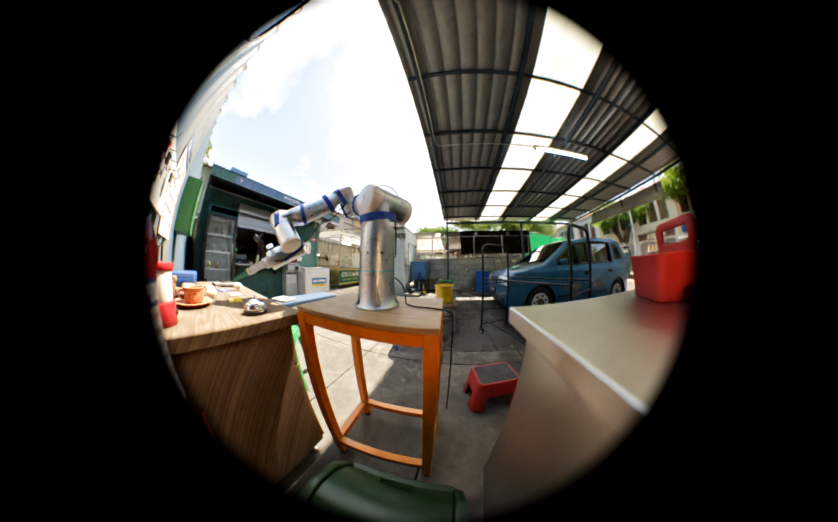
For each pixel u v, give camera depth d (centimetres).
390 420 56.0
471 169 271.8
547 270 207.0
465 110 145.1
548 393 13.0
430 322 33.1
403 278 474.3
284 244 47.7
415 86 115.6
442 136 197.3
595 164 153.8
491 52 61.6
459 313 277.6
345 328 33.0
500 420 49.5
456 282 571.3
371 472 12.9
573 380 7.8
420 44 63.5
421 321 33.8
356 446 29.7
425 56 77.3
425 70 93.7
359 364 60.9
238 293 41.5
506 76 85.3
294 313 37.9
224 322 17.1
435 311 42.0
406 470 25.4
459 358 126.4
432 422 26.4
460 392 80.1
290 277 311.0
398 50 68.6
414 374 103.9
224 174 102.4
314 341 37.8
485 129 174.8
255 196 215.8
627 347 5.4
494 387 63.1
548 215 461.4
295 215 54.8
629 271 317.0
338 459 24.7
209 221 100.7
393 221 52.8
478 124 165.8
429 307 44.8
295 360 36.1
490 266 547.1
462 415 59.0
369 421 53.1
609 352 6.6
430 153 238.8
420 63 84.8
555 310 23.5
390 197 48.5
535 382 17.5
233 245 150.9
